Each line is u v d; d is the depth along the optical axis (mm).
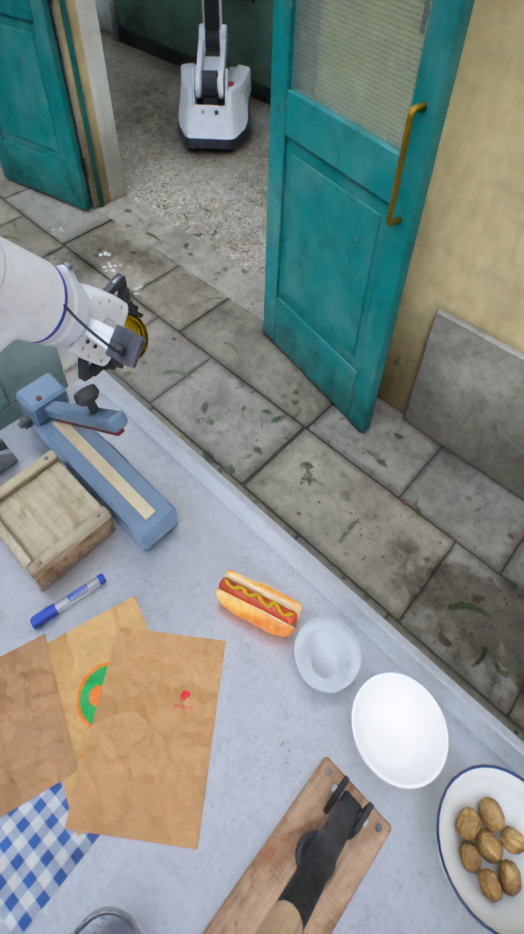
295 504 2122
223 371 2573
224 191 3640
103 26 5668
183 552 986
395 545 2019
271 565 973
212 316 2825
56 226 3333
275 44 1842
